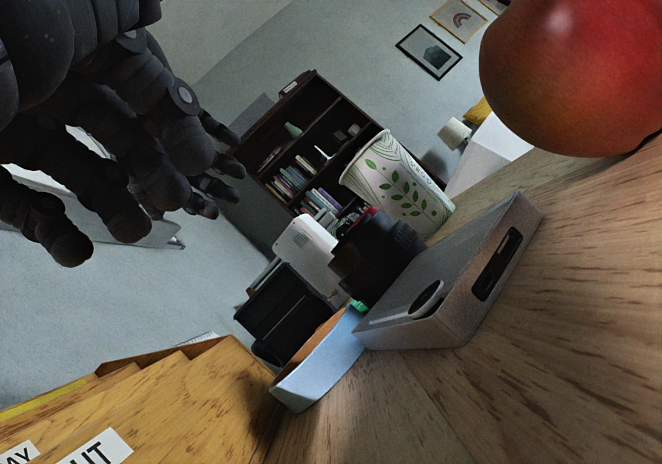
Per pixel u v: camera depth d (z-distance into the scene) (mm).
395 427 100
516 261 123
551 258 102
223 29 2450
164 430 139
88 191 101
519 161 259
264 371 287
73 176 95
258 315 493
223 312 908
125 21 57
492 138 825
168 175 106
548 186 156
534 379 67
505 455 55
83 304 441
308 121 2620
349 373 196
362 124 2531
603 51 72
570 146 97
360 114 2401
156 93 89
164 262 849
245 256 1830
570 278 84
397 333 143
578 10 72
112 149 100
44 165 89
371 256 237
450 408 85
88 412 155
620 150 95
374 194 359
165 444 132
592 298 70
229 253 1576
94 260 562
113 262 620
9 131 75
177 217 1324
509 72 90
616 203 89
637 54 70
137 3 59
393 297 183
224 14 2328
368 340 187
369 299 248
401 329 136
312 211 2294
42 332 330
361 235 243
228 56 2720
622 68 73
